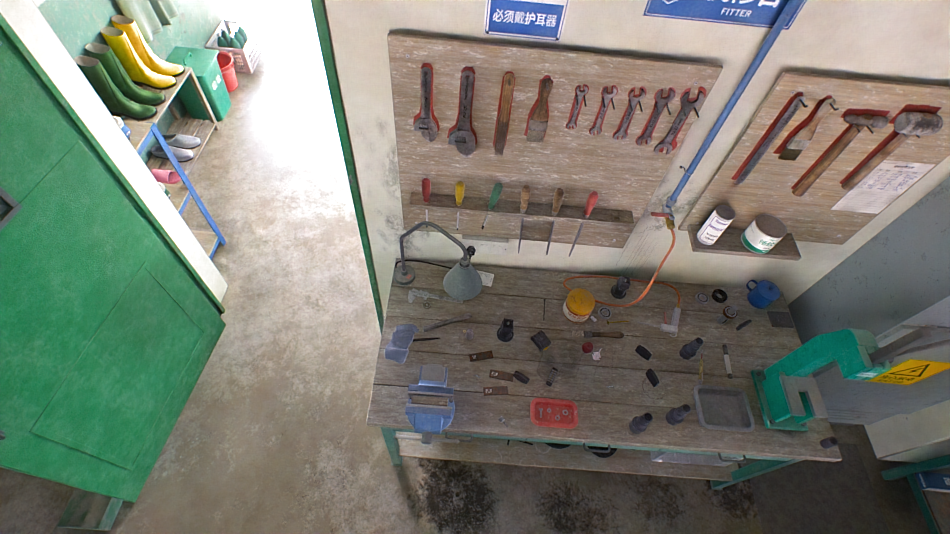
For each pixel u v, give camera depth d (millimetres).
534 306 1983
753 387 1847
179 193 2570
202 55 3395
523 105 1356
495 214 1662
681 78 1257
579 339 1912
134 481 2152
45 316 1572
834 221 1682
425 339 1856
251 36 3919
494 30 1215
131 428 2073
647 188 1600
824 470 2482
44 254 1531
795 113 1326
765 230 1619
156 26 3122
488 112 1382
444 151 1516
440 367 1689
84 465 1846
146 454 2203
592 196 1574
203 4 3770
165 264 2108
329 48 1281
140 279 1973
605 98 1314
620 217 1676
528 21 1191
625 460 2256
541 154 1503
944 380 1970
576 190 1627
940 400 2151
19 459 1568
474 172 1585
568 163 1528
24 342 1515
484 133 1447
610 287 2061
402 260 1914
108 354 1870
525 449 2253
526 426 1704
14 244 1429
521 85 1302
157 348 2152
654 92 1297
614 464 2242
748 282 2063
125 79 2823
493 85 1307
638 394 1799
